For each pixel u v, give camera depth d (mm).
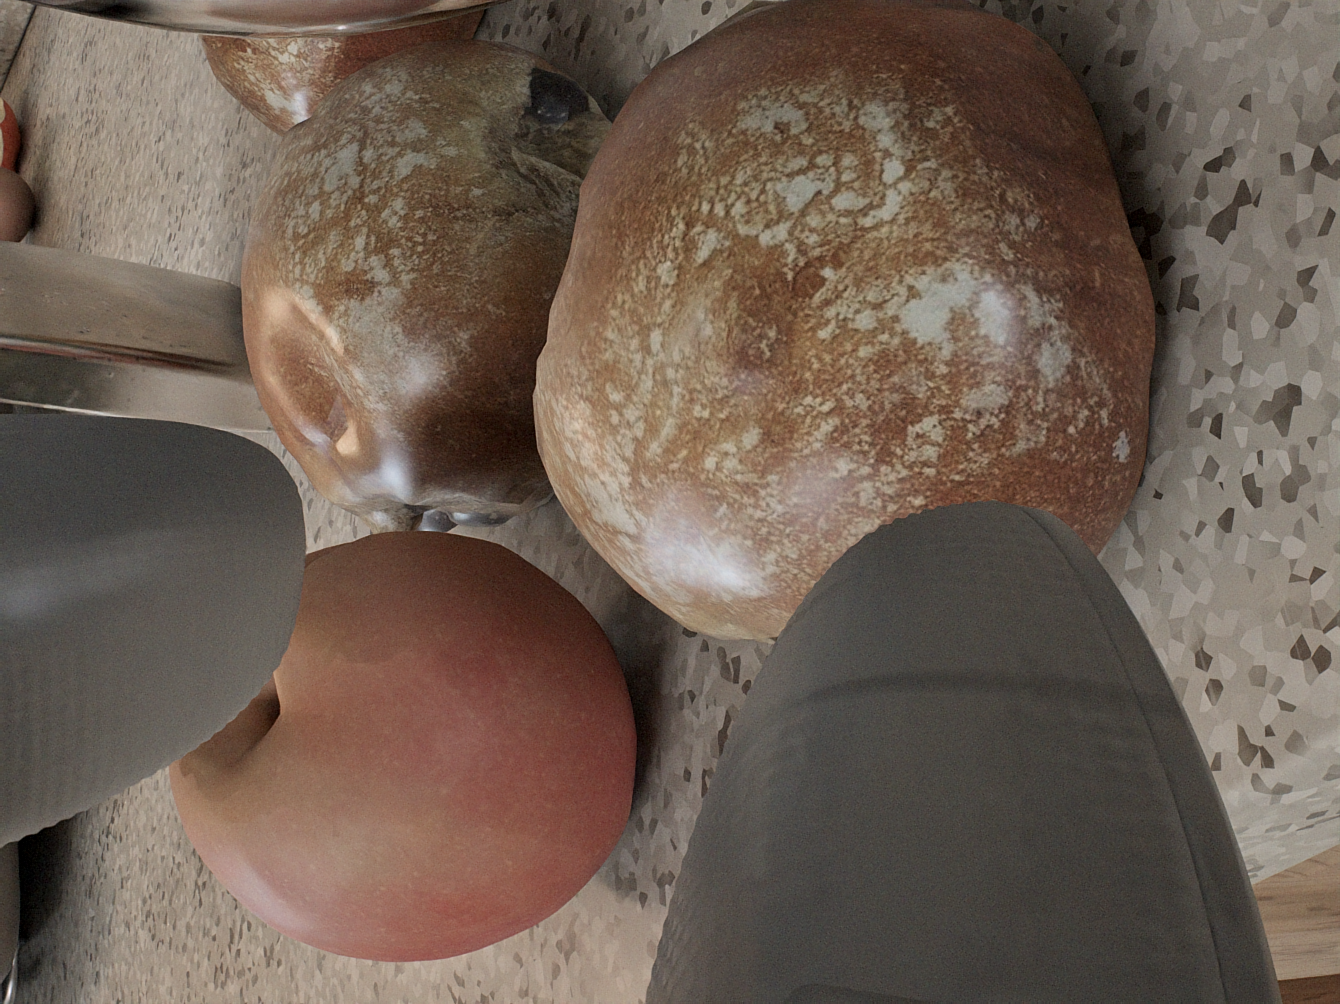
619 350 262
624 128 280
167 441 110
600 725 342
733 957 54
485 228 372
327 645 328
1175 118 267
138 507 105
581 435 271
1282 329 245
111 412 518
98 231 788
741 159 258
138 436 109
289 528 113
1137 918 53
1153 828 57
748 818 59
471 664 329
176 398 523
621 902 361
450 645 329
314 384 393
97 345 509
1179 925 53
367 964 457
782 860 56
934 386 244
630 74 407
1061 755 59
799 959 52
